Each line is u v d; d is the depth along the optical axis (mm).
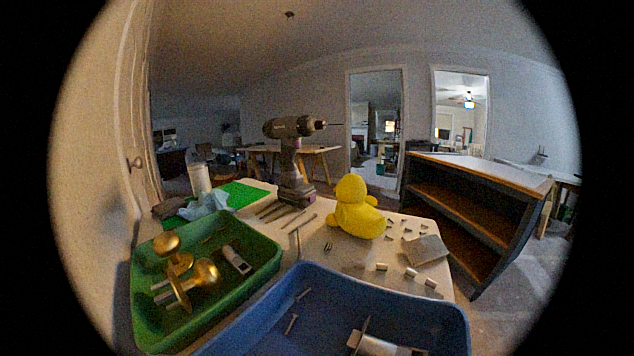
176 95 2534
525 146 734
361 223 238
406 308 98
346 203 269
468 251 630
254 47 1622
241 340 77
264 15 1001
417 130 1767
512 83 654
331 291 149
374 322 104
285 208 389
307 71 2467
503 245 313
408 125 1812
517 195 272
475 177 542
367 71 1936
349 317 116
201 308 105
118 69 135
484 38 590
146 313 54
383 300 113
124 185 226
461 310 60
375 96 4658
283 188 405
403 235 250
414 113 1726
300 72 2553
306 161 3027
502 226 423
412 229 263
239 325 81
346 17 1093
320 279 157
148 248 140
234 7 776
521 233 218
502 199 510
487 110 1081
